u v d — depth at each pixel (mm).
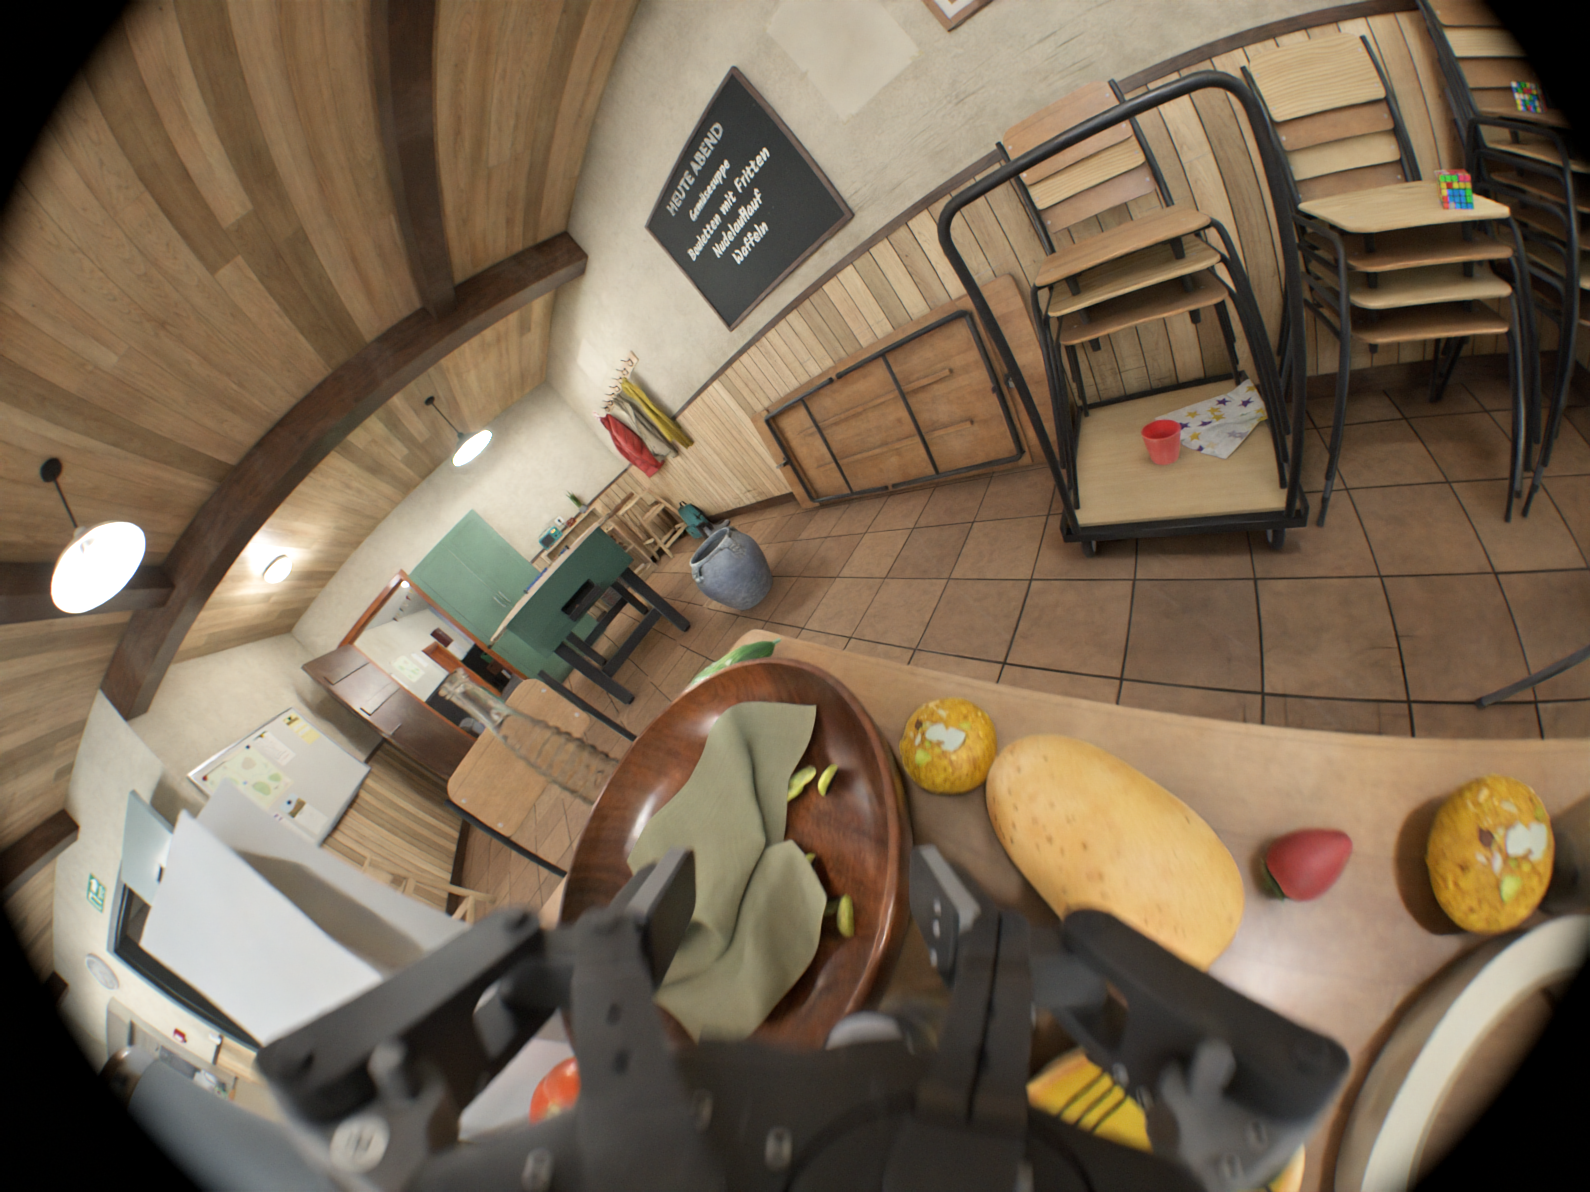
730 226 1446
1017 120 698
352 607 2579
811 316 1667
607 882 206
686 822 220
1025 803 109
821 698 225
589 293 2306
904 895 104
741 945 142
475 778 581
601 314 2433
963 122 775
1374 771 52
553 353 3277
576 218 1783
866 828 165
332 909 92
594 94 1039
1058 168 657
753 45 775
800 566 2137
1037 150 362
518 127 944
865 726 162
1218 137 425
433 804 2318
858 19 616
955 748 155
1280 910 52
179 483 538
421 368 1549
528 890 1388
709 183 1305
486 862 1836
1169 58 345
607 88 1041
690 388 2599
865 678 264
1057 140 336
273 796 995
